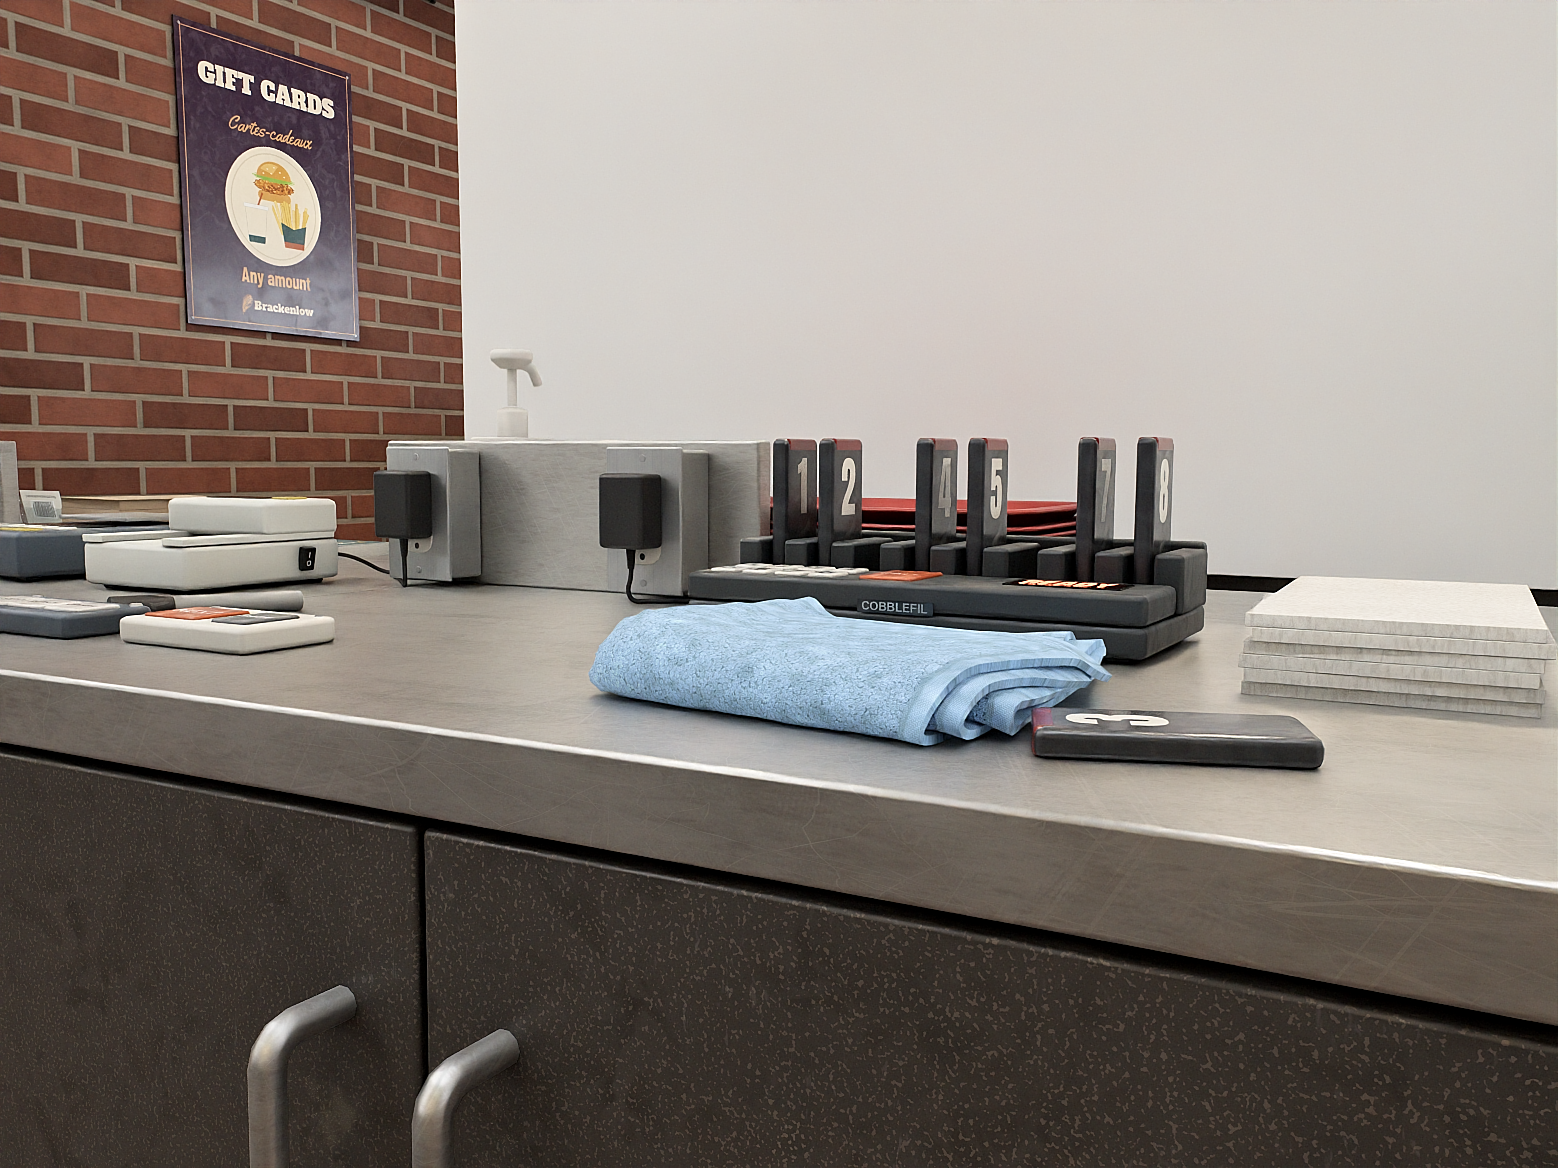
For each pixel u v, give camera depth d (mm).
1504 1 1125
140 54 2658
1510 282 1139
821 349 1462
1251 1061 407
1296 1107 402
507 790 542
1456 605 684
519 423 1373
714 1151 509
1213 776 481
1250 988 406
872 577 816
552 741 534
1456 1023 380
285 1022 571
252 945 631
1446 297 1163
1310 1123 400
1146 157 1276
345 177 3109
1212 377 1263
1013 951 442
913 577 808
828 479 902
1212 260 1254
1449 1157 383
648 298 1568
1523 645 593
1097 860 423
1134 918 419
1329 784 470
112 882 679
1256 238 1234
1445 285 1163
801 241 1463
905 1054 465
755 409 1510
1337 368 1210
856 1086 476
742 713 578
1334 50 1190
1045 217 1328
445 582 1215
